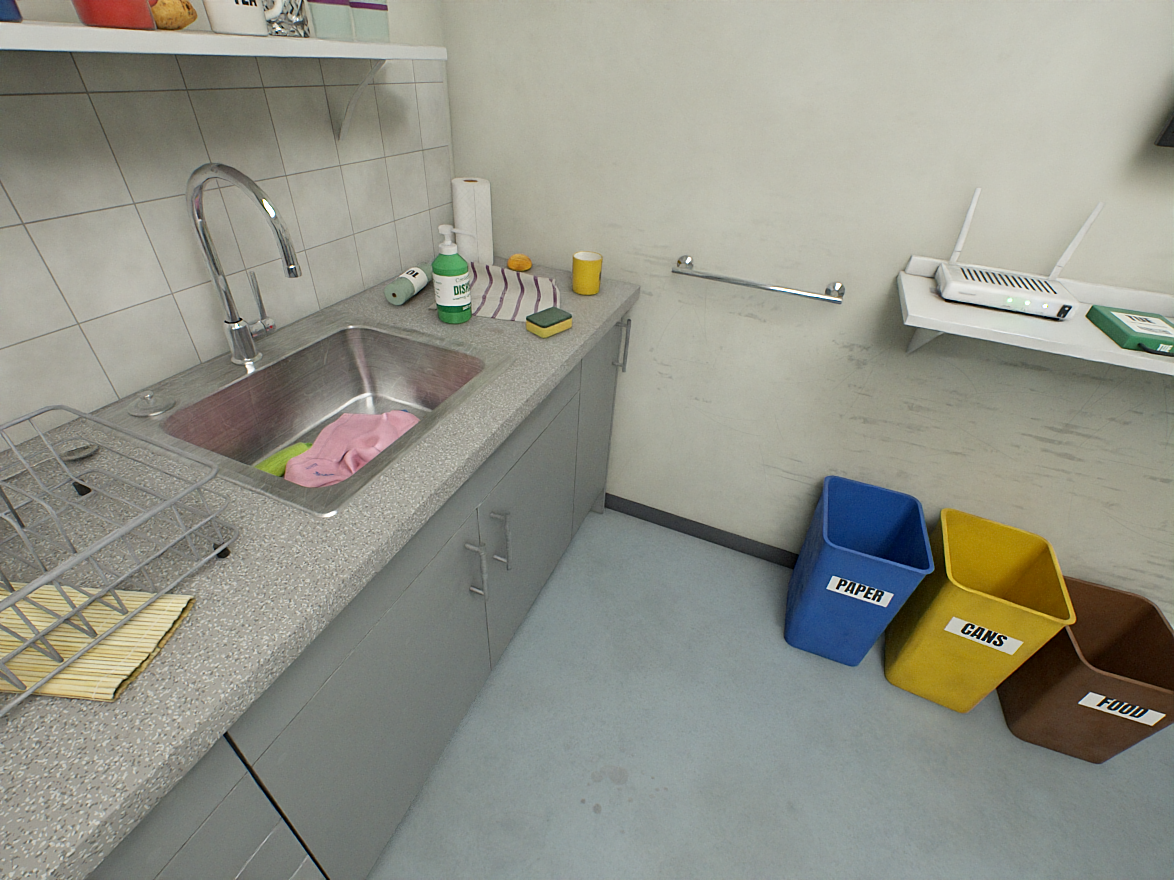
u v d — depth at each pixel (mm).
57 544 636
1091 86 1007
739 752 1382
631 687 1506
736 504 1843
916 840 1249
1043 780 1373
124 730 498
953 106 1094
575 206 1506
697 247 1437
